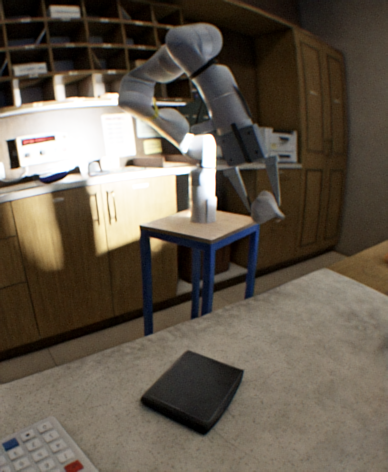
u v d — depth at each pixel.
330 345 0.400
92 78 1.365
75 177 1.575
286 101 1.761
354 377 0.333
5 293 1.543
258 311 0.513
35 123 1.601
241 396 0.355
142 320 1.964
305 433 0.285
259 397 0.347
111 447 0.324
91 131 1.731
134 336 1.825
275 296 0.550
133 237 1.668
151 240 1.716
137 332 1.857
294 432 0.291
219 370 0.378
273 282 2.182
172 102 1.565
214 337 0.469
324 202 2.175
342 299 0.503
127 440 0.329
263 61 1.751
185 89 1.589
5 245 1.440
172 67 0.483
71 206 1.473
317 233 2.296
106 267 1.688
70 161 1.774
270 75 1.767
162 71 0.510
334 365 0.362
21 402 0.402
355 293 0.514
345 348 0.386
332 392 0.323
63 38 1.401
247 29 1.567
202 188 1.047
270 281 2.202
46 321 1.696
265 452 0.279
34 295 1.606
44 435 0.330
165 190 1.611
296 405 0.322
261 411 0.328
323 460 0.249
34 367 1.689
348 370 0.347
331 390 0.326
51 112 1.601
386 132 1.596
